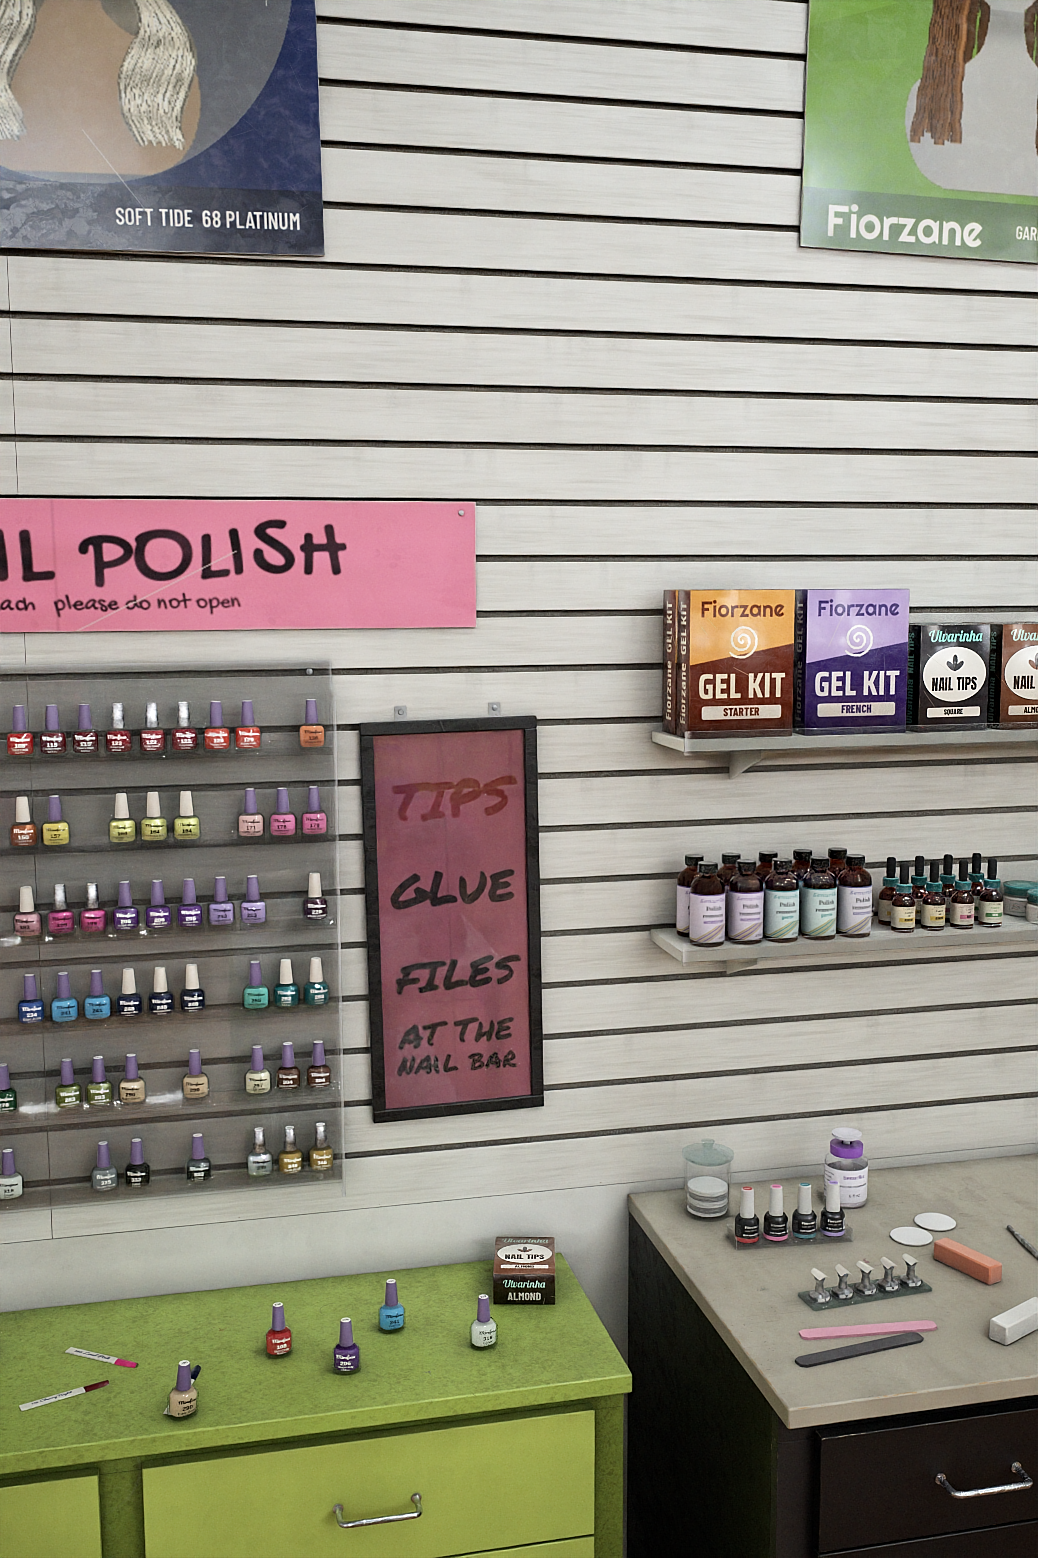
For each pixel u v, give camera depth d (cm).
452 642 205.3
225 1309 202.9
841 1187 214.9
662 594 211.1
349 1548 181.6
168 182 189.1
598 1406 189.0
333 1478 180.0
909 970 227.3
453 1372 186.5
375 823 204.8
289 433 196.9
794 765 220.3
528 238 200.7
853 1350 175.2
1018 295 219.0
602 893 214.7
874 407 214.7
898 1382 168.8
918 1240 204.0
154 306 191.2
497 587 205.7
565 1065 216.7
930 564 219.7
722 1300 188.2
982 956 231.3
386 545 201.0
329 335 196.5
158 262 190.7
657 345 206.5
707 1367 189.6
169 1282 207.5
